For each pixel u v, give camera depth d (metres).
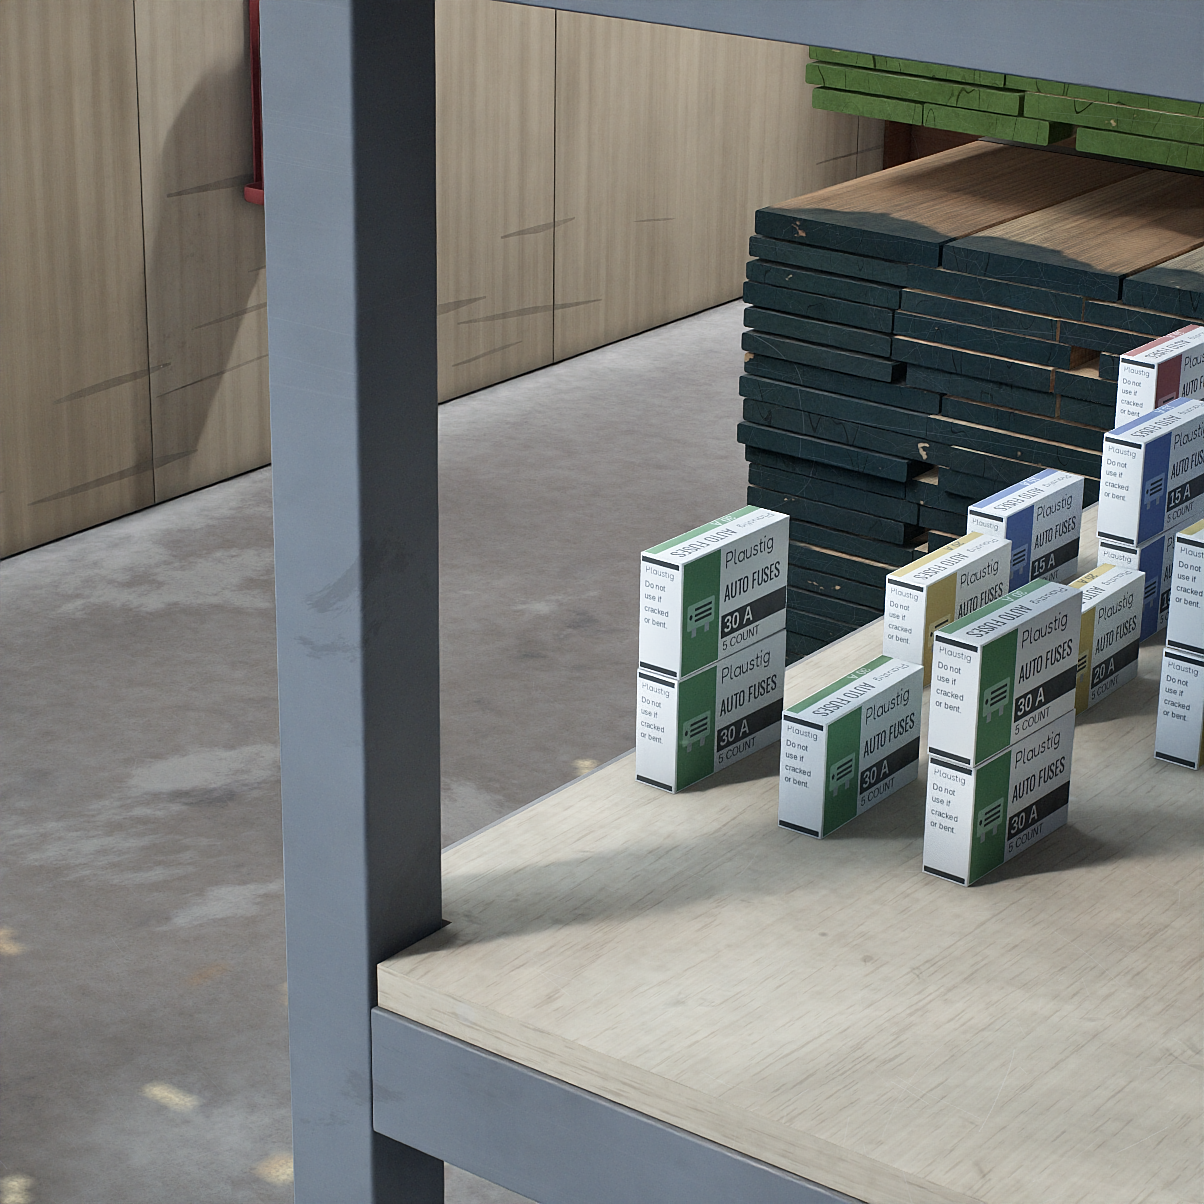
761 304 2.984
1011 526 1.303
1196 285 2.702
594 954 1.008
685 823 1.107
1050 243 2.841
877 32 0.771
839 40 0.779
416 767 0.994
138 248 5.319
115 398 5.361
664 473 5.738
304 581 0.964
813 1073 0.934
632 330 6.634
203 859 4.114
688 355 6.512
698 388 6.277
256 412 5.680
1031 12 0.742
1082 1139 0.898
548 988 0.985
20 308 5.120
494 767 4.422
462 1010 0.979
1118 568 1.235
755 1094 0.921
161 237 5.361
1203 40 0.715
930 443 2.906
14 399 5.159
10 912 3.954
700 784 1.140
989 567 1.255
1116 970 1.001
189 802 4.290
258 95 5.469
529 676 4.759
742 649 1.145
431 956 1.005
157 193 5.326
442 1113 0.997
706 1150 0.926
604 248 6.475
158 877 4.060
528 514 5.501
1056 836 1.100
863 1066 0.939
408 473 0.954
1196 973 1.000
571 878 1.062
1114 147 2.792
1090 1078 0.933
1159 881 1.066
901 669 1.127
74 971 3.801
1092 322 2.757
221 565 5.223
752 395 3.022
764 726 1.169
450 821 4.242
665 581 1.103
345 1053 1.019
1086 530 1.423
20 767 4.397
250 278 5.578
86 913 3.955
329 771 0.983
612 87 6.362
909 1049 0.949
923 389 2.904
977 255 2.812
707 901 1.046
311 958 1.016
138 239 5.314
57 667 4.767
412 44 0.907
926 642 1.225
